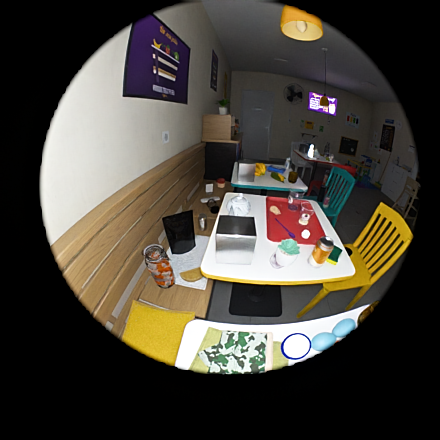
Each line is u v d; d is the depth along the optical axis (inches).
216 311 34.86
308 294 38.60
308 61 90.00
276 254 19.93
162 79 31.22
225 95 126.61
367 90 101.82
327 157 84.60
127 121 23.66
